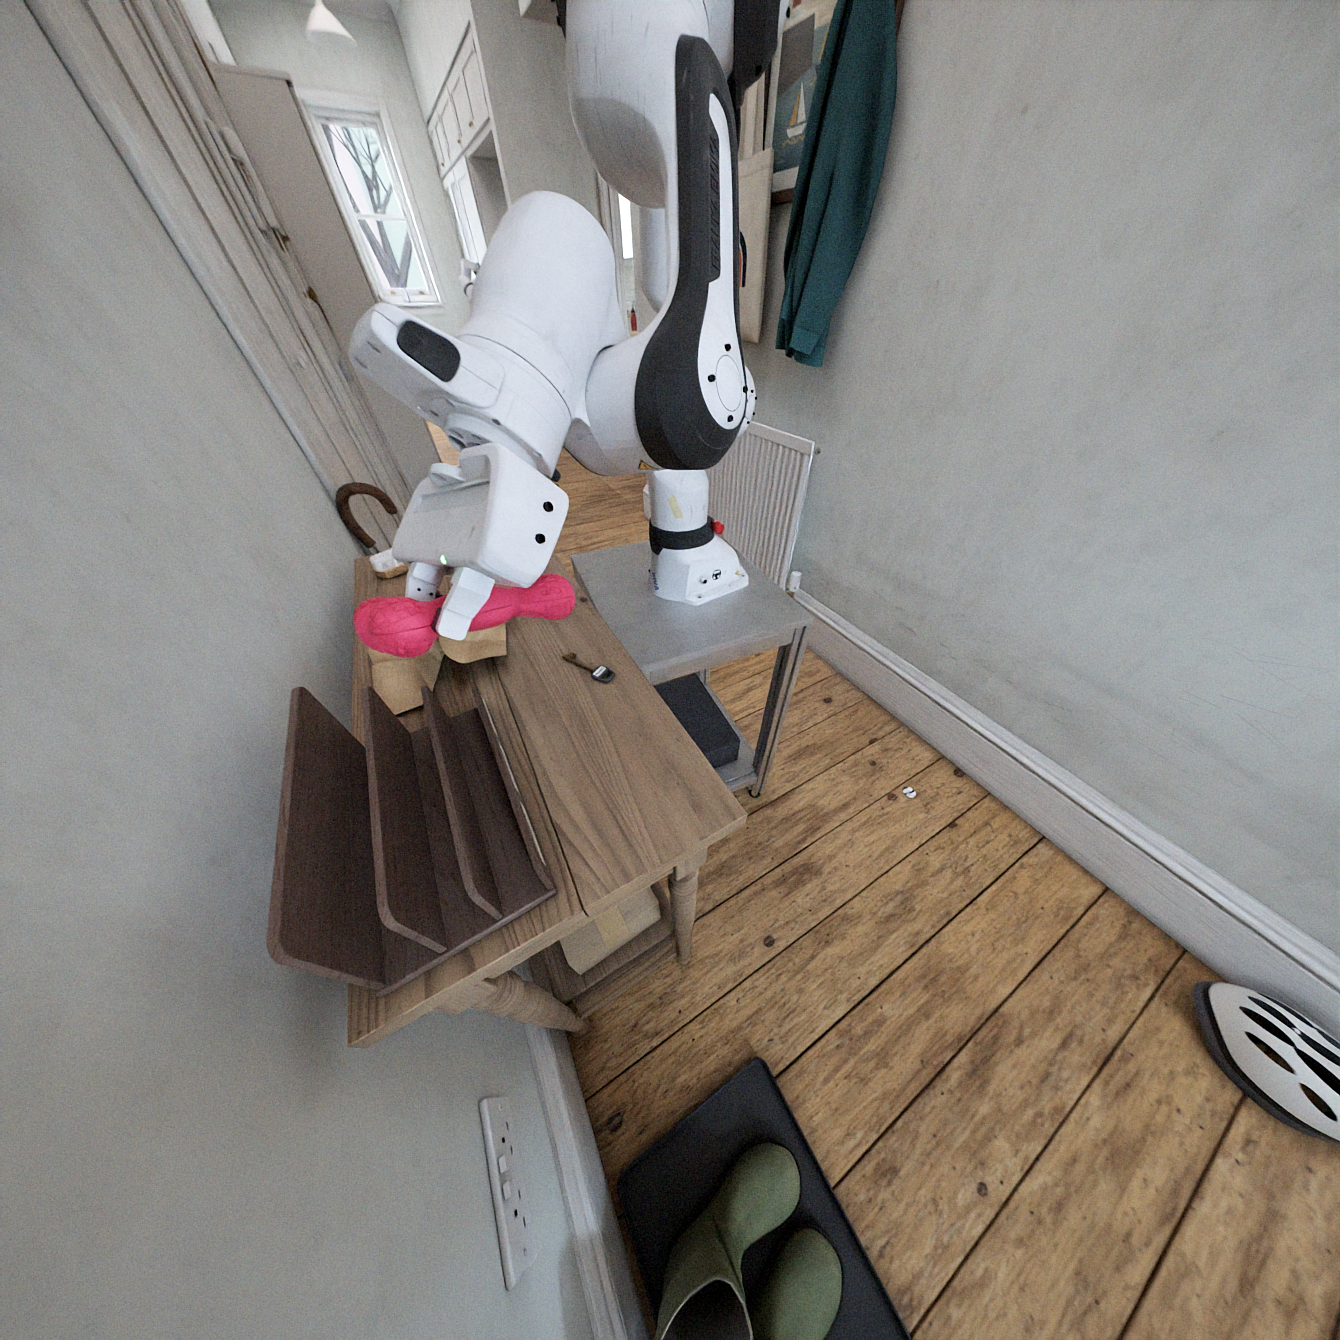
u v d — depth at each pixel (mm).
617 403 306
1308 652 694
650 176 303
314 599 584
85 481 287
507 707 483
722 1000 914
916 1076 826
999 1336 621
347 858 304
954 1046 858
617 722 466
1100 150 693
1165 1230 691
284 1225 219
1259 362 636
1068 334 802
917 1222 697
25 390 270
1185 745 870
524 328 263
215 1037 223
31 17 474
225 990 239
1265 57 552
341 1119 279
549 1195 543
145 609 293
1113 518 840
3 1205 138
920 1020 888
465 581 256
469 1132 421
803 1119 783
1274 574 695
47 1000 167
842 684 1640
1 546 218
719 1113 786
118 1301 153
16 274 302
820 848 1161
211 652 340
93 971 185
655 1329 626
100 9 722
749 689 1620
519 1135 528
